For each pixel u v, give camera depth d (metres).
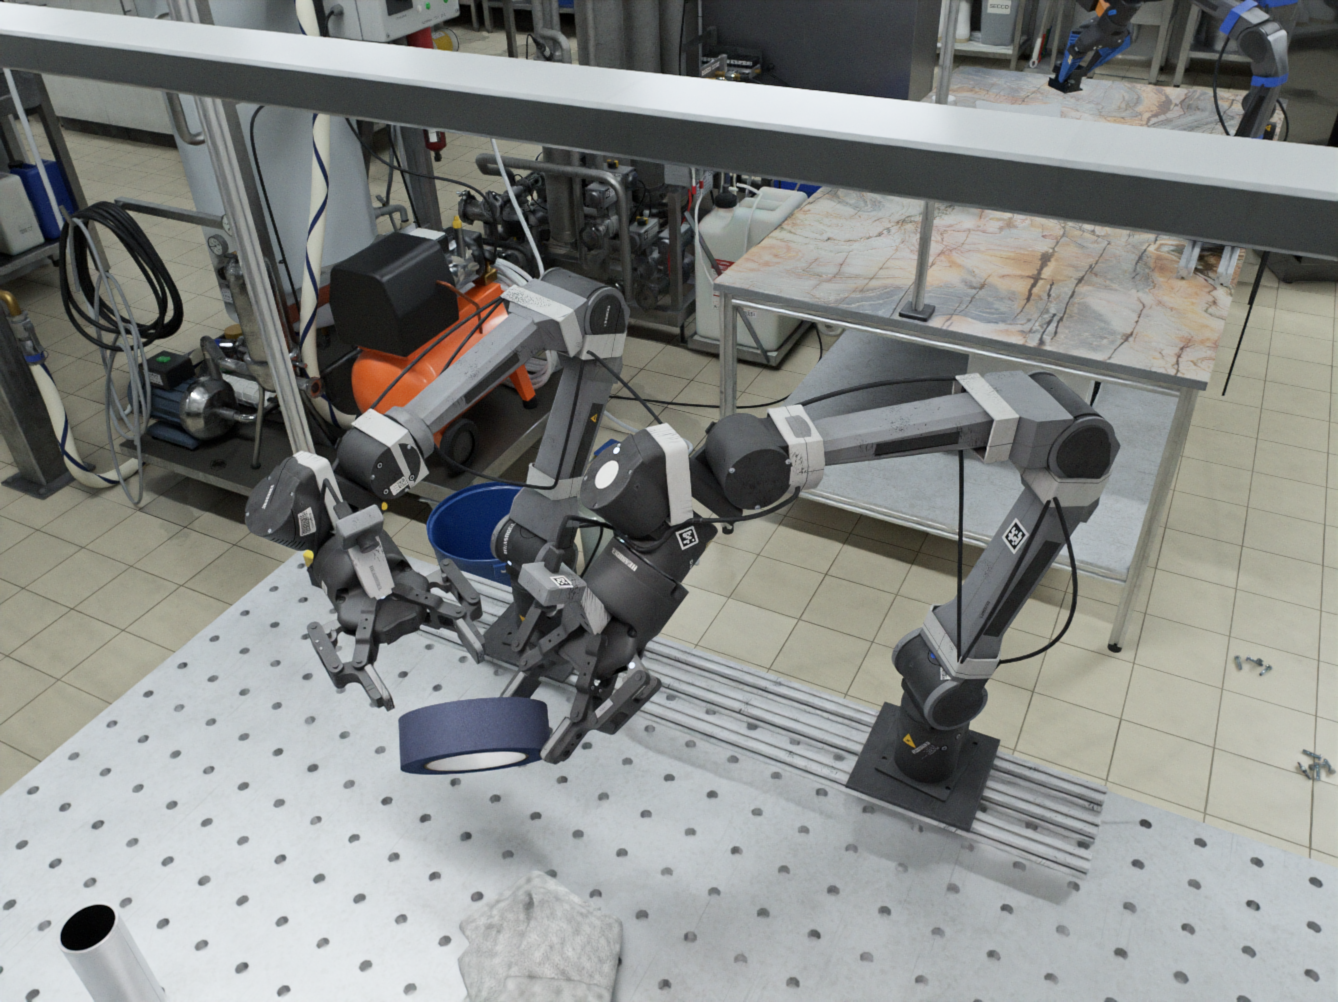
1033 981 0.957
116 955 0.753
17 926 1.033
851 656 2.443
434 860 1.078
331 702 1.255
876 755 1.133
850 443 0.832
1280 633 2.459
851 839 1.082
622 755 1.178
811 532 2.811
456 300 2.594
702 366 3.532
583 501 0.816
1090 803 1.098
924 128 0.296
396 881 1.060
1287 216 0.256
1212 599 2.558
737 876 1.052
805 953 0.985
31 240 3.973
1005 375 0.903
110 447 2.988
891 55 3.901
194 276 4.233
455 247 2.641
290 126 2.633
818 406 2.878
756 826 1.098
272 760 1.188
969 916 1.010
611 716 0.813
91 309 3.108
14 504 3.026
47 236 4.043
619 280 3.446
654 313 3.484
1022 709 2.300
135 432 2.829
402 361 2.543
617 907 1.029
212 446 2.865
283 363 1.350
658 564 0.831
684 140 0.317
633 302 3.519
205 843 1.103
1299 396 3.270
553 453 1.188
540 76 0.350
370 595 0.929
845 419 0.852
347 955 0.998
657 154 0.324
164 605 2.659
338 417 2.788
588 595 0.805
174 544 2.855
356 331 2.501
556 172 3.368
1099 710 2.291
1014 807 1.088
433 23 2.623
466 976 0.953
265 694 1.269
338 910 1.036
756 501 0.826
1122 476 2.580
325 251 2.832
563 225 3.527
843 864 1.059
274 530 0.926
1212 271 2.364
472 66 0.362
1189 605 2.543
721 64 3.333
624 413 3.313
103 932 0.783
